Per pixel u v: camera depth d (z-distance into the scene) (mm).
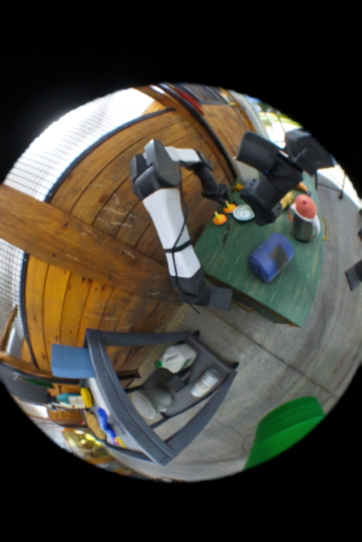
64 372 148
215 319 865
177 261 252
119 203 430
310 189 150
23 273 204
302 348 370
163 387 703
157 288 809
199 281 278
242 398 477
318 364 209
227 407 496
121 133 176
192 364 665
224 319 821
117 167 313
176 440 82
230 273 362
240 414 398
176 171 157
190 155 196
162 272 774
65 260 361
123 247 537
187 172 532
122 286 628
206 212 800
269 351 532
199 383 506
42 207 174
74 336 524
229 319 798
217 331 823
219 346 770
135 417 121
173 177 156
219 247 415
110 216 436
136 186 175
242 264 343
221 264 392
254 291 297
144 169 164
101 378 178
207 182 316
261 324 638
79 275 452
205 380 493
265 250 231
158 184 151
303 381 237
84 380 342
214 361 592
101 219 415
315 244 175
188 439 88
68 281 426
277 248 208
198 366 636
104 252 483
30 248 202
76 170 199
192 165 258
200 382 505
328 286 326
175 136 317
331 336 210
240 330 719
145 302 821
